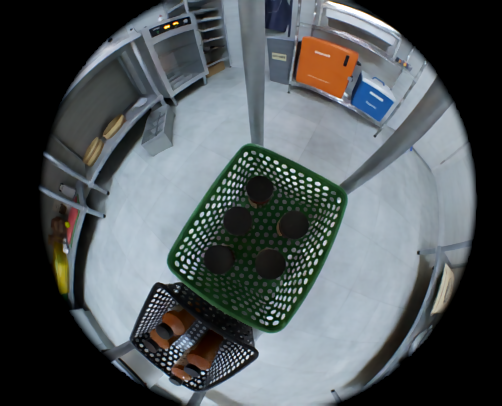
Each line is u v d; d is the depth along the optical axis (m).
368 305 0.469
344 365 0.305
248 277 0.358
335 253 0.591
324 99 1.000
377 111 0.673
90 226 0.628
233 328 0.231
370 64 0.535
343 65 0.519
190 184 0.725
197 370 0.114
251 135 0.358
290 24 0.498
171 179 0.740
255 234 0.401
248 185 0.347
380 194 0.686
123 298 0.472
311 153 0.779
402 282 0.476
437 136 0.459
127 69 0.473
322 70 0.662
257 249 0.387
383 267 0.537
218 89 1.068
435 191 0.683
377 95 0.565
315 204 0.427
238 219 0.320
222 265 0.286
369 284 0.515
